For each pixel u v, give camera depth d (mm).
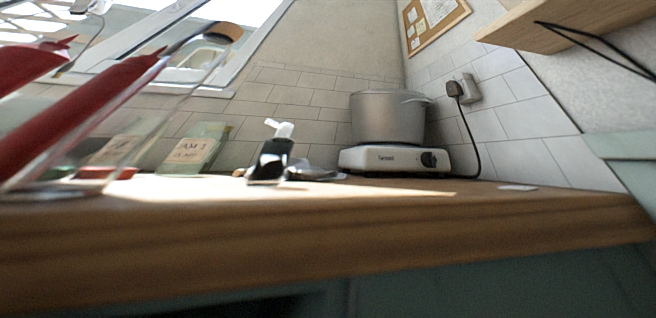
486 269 170
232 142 525
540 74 386
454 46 660
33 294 95
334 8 1177
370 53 963
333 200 163
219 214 131
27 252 102
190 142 370
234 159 499
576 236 185
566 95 336
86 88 244
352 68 855
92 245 109
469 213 174
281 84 694
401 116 507
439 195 200
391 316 137
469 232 163
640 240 200
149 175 338
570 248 176
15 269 98
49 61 315
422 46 836
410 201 169
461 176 435
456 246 154
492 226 171
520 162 355
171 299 126
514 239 169
